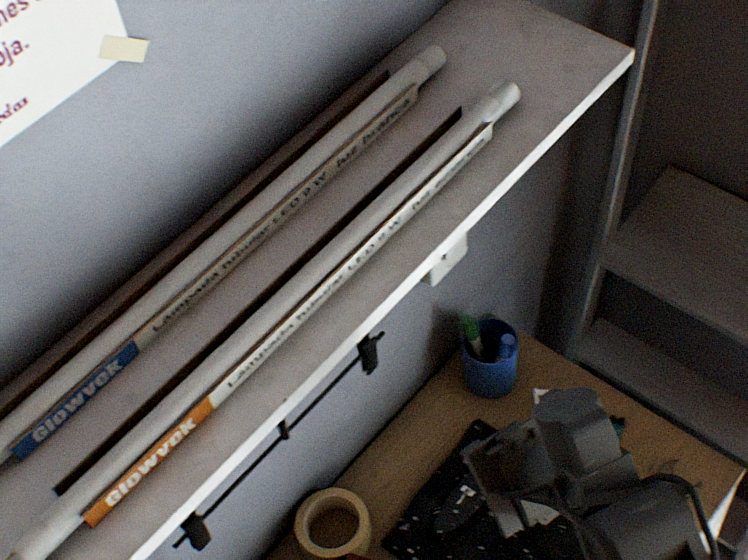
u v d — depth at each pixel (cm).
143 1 81.1
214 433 85.5
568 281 190.6
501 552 142.0
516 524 102.7
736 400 171.7
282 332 89.1
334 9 99.8
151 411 84.5
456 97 105.5
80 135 82.9
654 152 170.6
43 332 90.6
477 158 100.4
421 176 96.4
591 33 109.1
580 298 174.5
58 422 86.8
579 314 177.0
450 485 148.4
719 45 147.3
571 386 158.2
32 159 80.3
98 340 88.7
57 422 86.7
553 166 159.3
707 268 159.5
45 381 88.7
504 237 158.1
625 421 153.9
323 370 89.0
